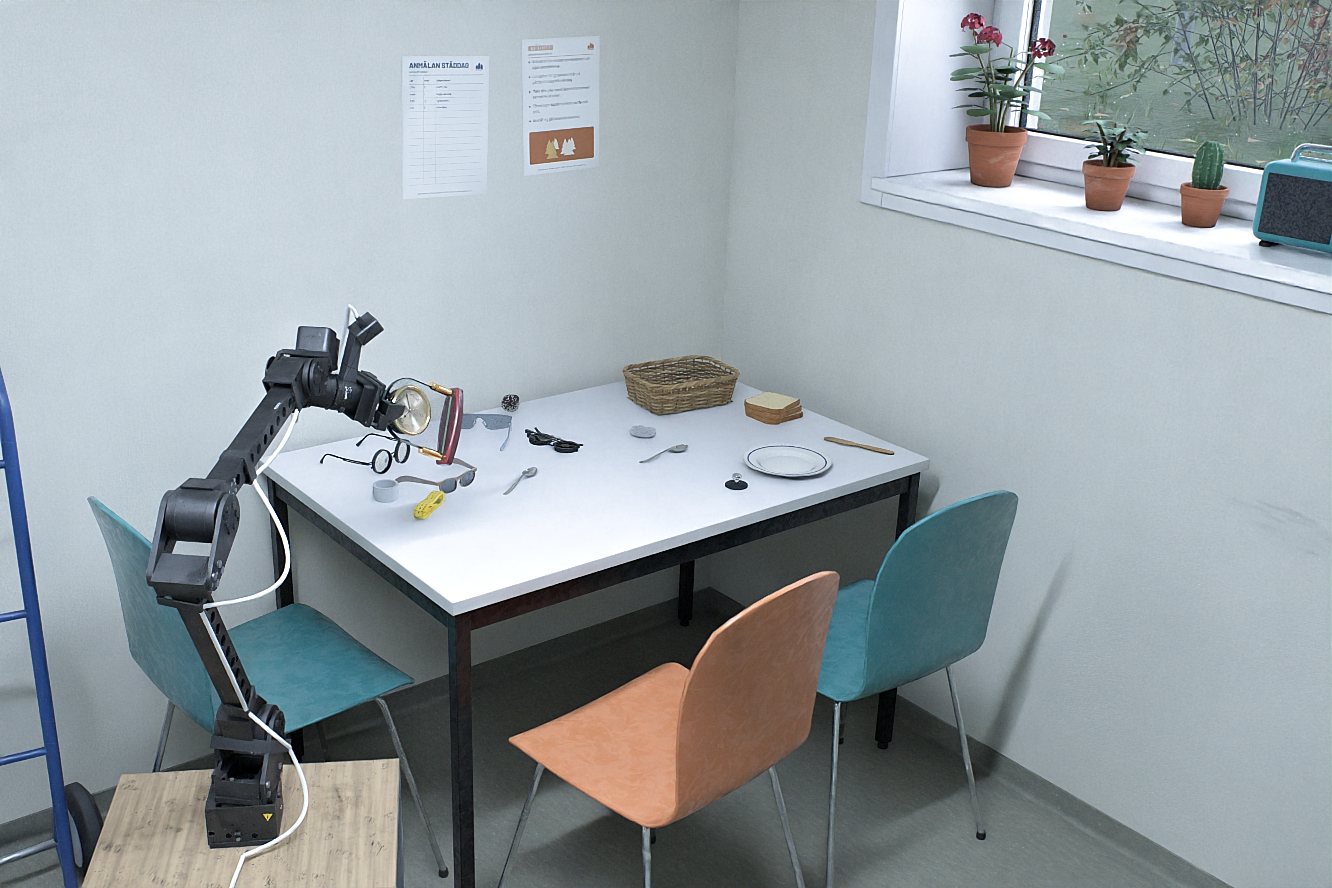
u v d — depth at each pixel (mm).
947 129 3200
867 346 3277
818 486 2885
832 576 2260
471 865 2575
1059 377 2866
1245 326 2524
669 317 3552
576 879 2830
